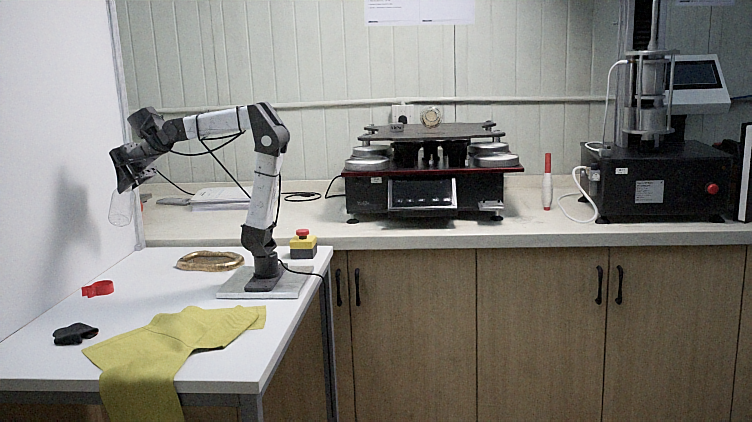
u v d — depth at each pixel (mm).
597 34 2596
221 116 1677
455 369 2262
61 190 1736
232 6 2668
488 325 2216
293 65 2707
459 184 2246
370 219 2343
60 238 1728
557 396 2259
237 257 1960
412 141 2301
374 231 2192
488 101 2686
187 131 1694
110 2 1973
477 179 2239
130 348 1430
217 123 1684
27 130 1598
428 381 2280
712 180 2105
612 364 2217
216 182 2833
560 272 2155
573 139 2698
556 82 2649
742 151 2103
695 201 2125
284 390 2327
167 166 2846
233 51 2710
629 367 2216
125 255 2075
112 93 2008
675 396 2229
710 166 2095
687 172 2106
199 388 1289
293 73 2714
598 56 2615
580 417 2271
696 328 2167
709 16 2551
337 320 2250
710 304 2145
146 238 2211
